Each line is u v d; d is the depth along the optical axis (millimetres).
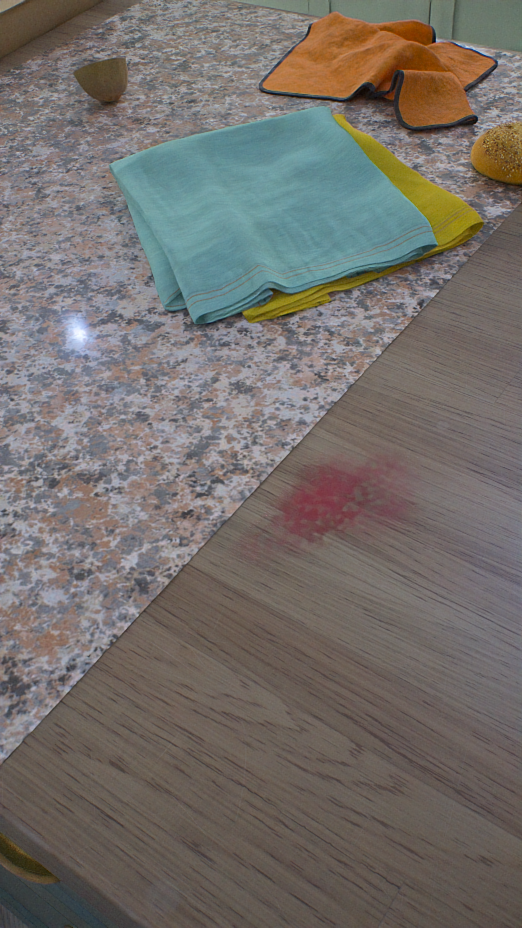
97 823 418
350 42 995
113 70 927
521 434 573
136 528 541
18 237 783
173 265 694
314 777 426
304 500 546
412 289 689
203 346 658
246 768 431
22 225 796
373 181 762
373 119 890
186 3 1151
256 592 502
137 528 541
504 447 567
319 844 404
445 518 530
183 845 408
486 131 856
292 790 422
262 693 458
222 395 619
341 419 595
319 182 773
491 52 980
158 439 593
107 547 532
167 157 807
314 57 992
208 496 555
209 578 512
